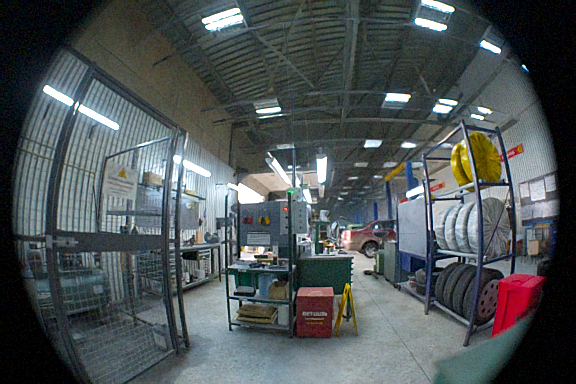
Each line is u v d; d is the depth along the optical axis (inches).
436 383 8.52
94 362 28.30
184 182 163.77
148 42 95.86
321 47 167.75
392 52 176.65
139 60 93.59
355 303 110.81
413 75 218.84
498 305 32.27
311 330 73.36
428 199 83.92
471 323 39.54
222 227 213.50
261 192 380.28
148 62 102.92
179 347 53.55
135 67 92.06
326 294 76.50
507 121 90.70
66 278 42.06
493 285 42.44
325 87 240.12
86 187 70.13
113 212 63.04
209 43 136.14
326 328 72.39
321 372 48.66
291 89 232.43
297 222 92.09
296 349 64.60
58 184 22.00
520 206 122.12
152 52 103.63
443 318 65.25
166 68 124.47
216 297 125.16
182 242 151.75
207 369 47.45
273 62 183.52
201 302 112.14
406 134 442.06
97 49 55.79
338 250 118.94
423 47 157.70
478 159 50.10
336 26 140.81
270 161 110.68
